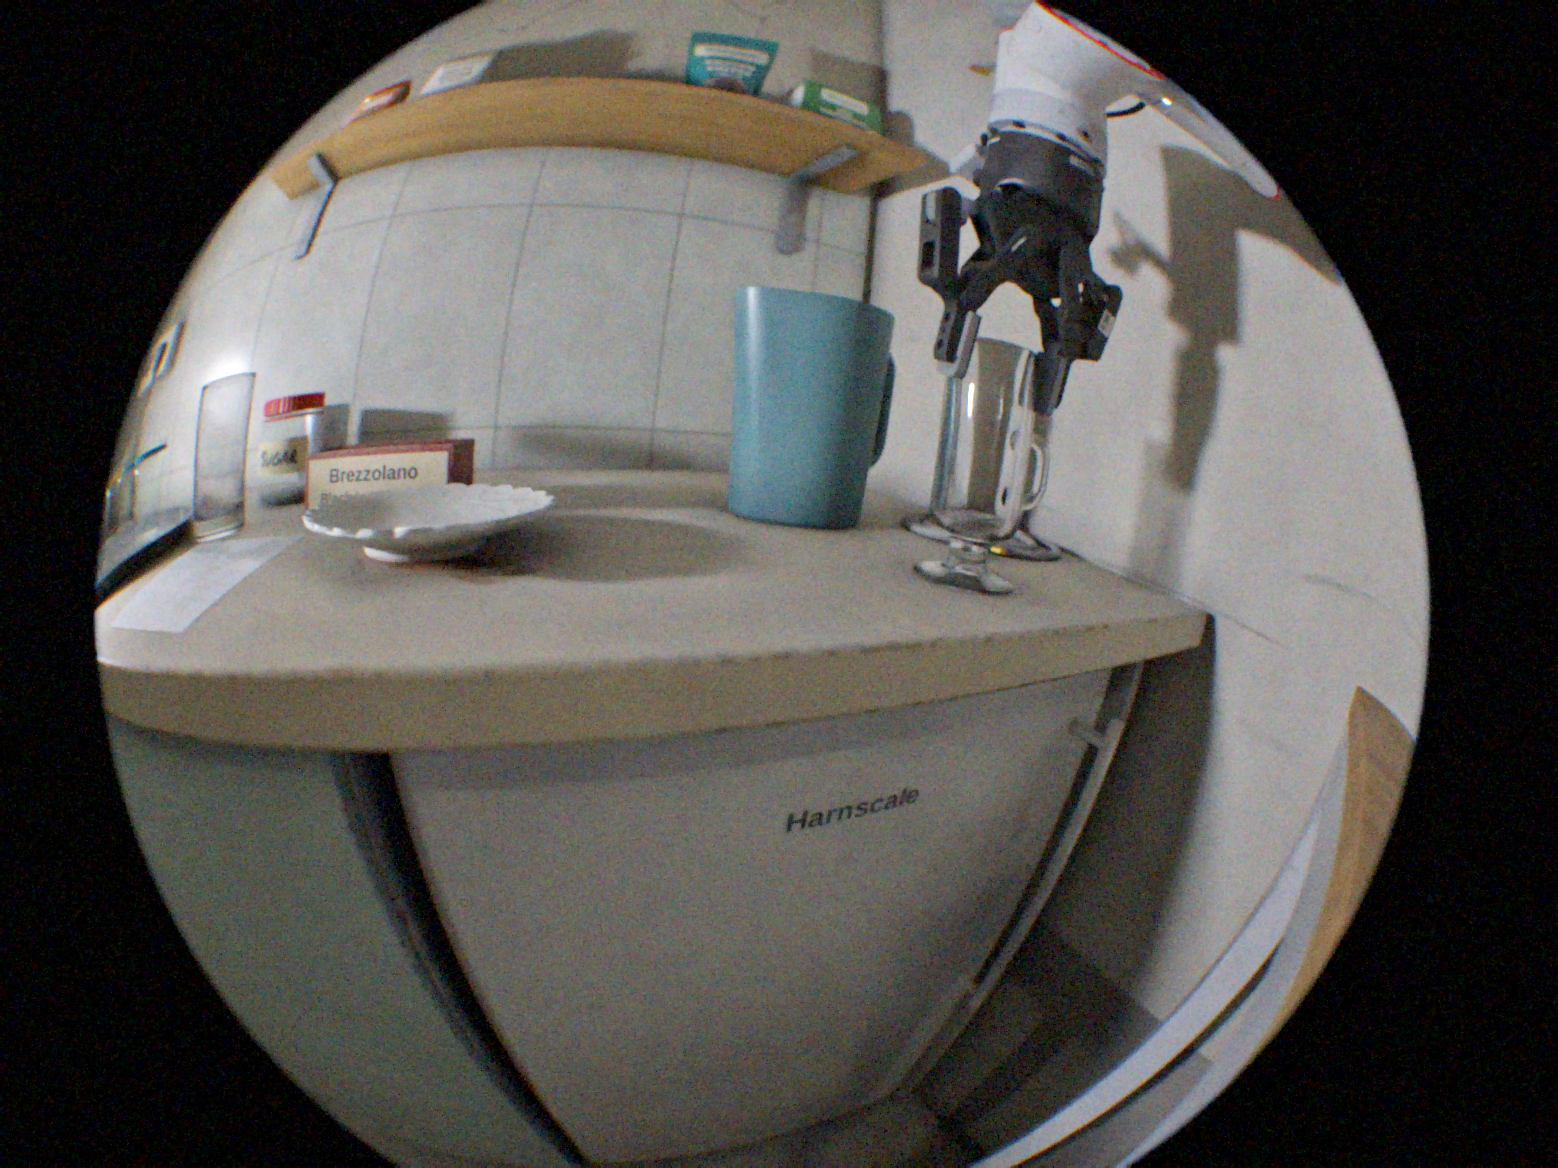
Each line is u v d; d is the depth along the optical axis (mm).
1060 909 501
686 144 554
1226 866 320
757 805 291
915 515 519
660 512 434
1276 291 225
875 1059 510
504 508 313
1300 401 246
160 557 202
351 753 199
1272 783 291
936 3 402
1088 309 277
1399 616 149
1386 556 168
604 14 409
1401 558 141
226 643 134
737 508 449
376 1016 209
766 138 530
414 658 157
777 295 371
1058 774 413
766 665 200
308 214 380
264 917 163
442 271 536
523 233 562
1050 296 260
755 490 430
